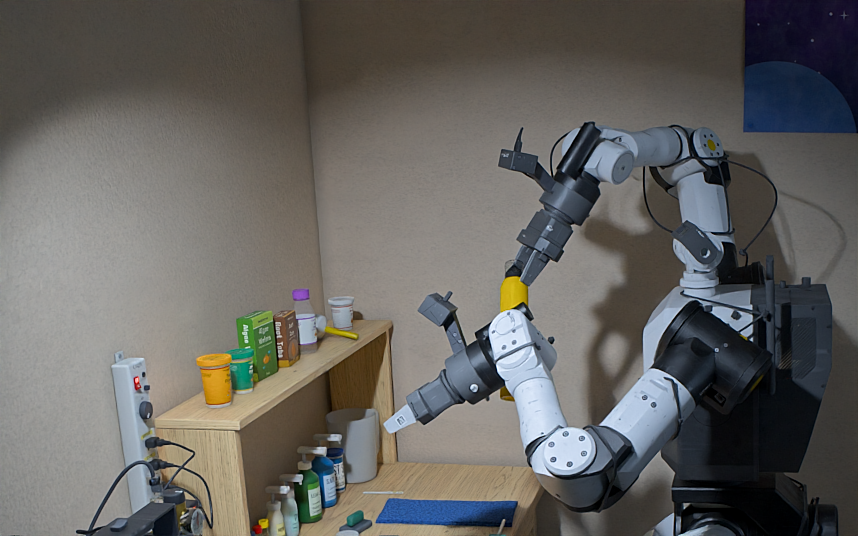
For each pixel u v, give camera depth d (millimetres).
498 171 2357
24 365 1526
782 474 1891
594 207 2312
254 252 2223
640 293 2338
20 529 1534
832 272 2185
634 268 2325
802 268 2203
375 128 2419
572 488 1564
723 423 1744
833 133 2096
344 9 2352
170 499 1591
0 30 1425
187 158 1939
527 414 1638
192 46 1932
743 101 2136
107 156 1695
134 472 1786
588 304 2386
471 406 2558
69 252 1614
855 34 2018
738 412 1725
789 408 1713
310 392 2541
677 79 2167
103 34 1661
